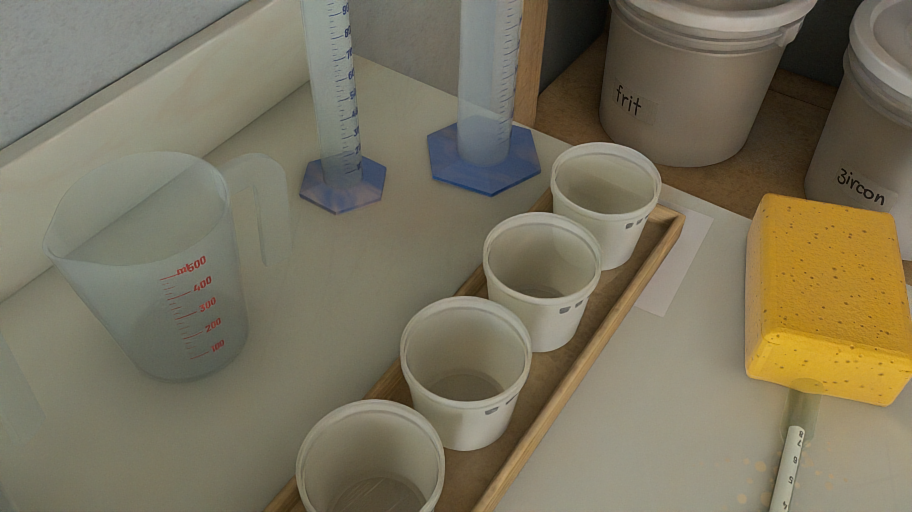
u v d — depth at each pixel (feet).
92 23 1.781
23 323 1.774
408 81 2.400
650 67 3.359
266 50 2.178
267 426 1.611
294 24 2.228
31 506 1.493
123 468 1.546
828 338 1.583
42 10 1.672
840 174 3.253
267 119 2.267
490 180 2.085
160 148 2.006
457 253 1.935
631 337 1.775
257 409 1.637
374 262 1.911
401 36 2.831
